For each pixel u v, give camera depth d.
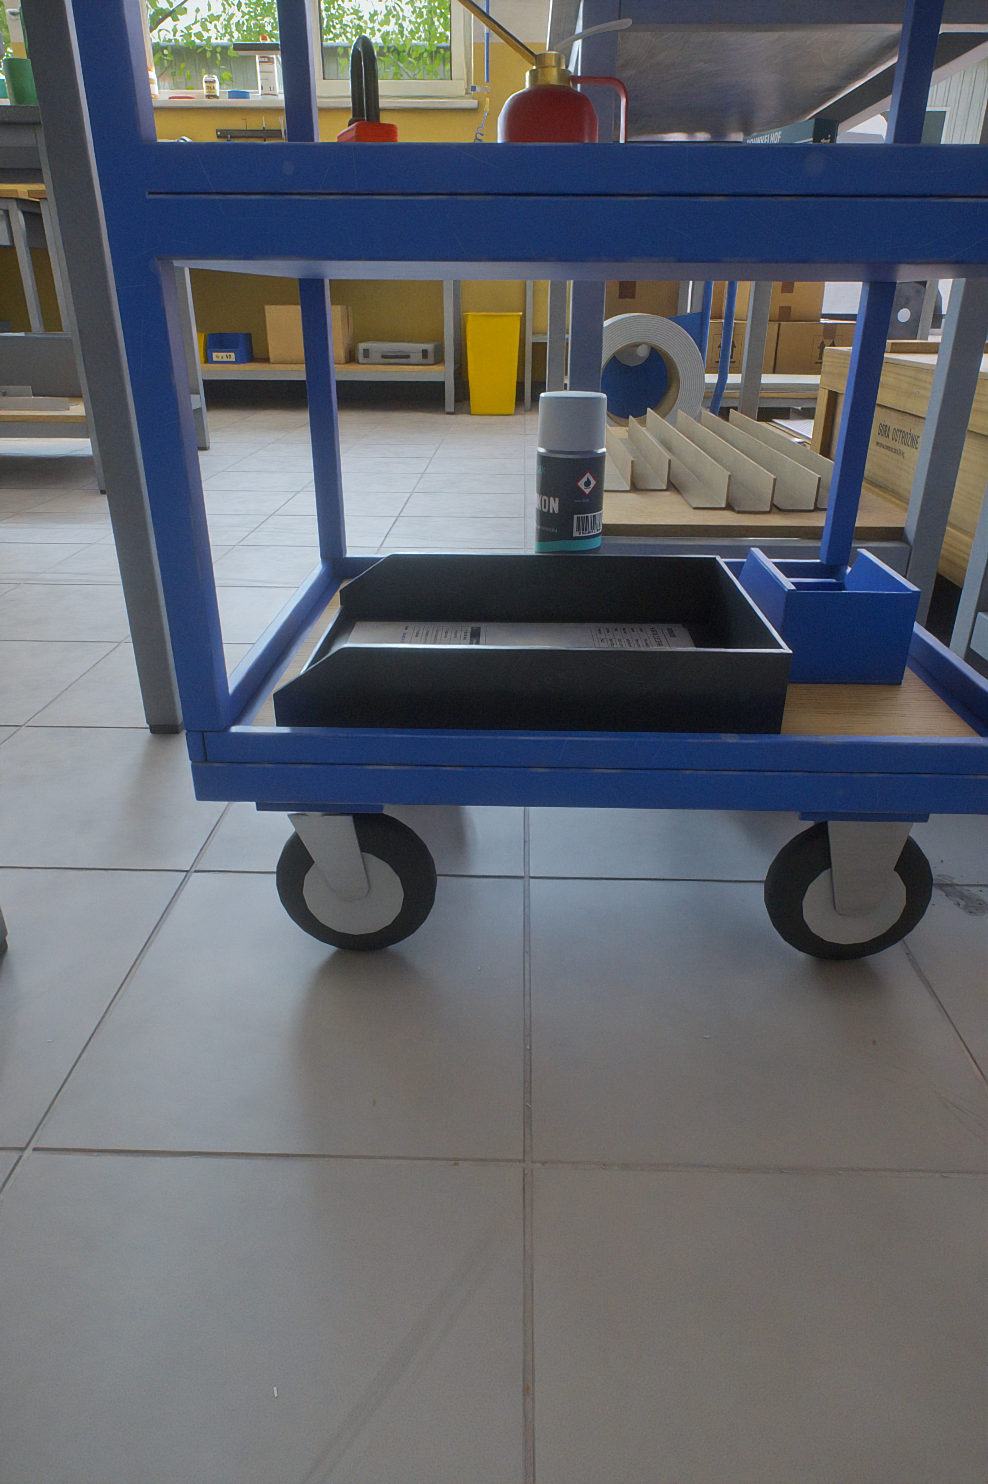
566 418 0.829
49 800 0.960
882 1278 0.495
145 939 0.752
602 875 0.840
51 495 2.440
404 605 0.852
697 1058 0.638
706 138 1.975
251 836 0.898
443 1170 0.554
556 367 2.152
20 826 0.912
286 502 2.378
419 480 2.680
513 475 2.758
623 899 0.806
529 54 0.693
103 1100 0.601
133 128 0.450
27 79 2.084
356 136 0.739
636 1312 0.477
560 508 0.863
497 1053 0.641
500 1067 0.629
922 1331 0.469
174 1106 0.597
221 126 4.309
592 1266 0.500
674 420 2.410
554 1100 0.603
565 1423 0.430
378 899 0.705
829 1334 0.468
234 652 1.364
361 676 0.616
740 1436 0.425
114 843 0.885
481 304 4.606
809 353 3.566
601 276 0.734
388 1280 0.492
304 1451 0.419
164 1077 0.619
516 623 0.842
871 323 0.872
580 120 0.688
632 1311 0.478
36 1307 0.478
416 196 0.460
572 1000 0.690
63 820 0.923
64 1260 0.501
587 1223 0.523
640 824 0.922
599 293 1.095
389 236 0.467
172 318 0.495
